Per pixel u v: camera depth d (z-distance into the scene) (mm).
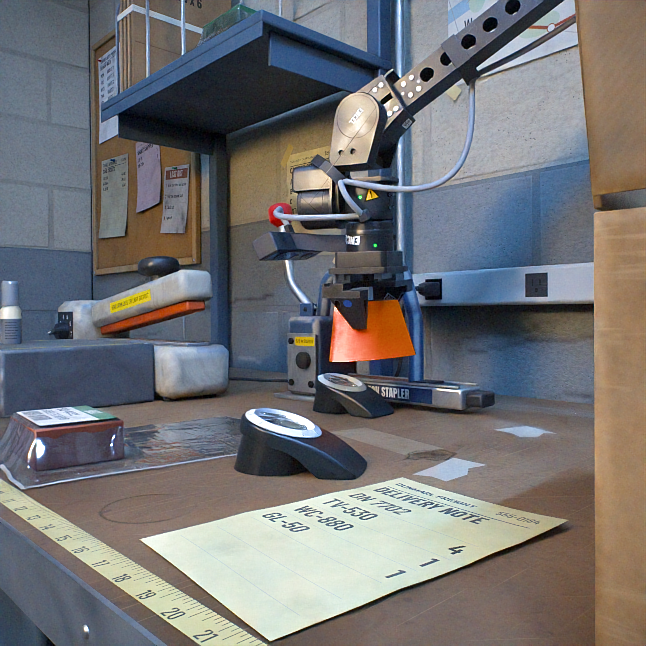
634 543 199
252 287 1459
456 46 679
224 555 331
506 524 373
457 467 520
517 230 960
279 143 1381
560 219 910
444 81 695
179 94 1224
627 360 199
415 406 859
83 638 294
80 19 2094
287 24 951
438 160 1067
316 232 1289
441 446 603
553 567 317
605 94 197
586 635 250
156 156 1759
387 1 1115
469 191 1022
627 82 192
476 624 260
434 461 543
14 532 373
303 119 1319
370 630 256
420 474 499
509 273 921
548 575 307
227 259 1508
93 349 864
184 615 269
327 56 1032
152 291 988
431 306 1083
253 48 1015
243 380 1209
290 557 328
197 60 1046
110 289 2019
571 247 898
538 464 529
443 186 1061
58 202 2047
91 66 2061
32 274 1990
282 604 276
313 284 1304
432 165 1076
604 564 205
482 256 1006
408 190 698
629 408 199
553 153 916
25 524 388
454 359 1048
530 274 896
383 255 701
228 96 1238
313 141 1296
